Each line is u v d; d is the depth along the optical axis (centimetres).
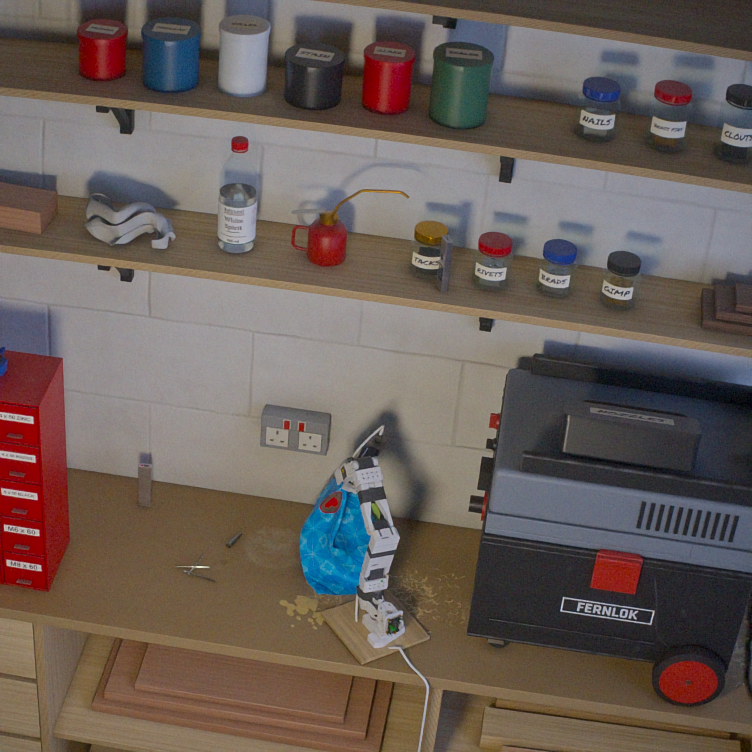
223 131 343.7
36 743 394.8
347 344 370.5
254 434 389.7
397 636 365.4
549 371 354.7
